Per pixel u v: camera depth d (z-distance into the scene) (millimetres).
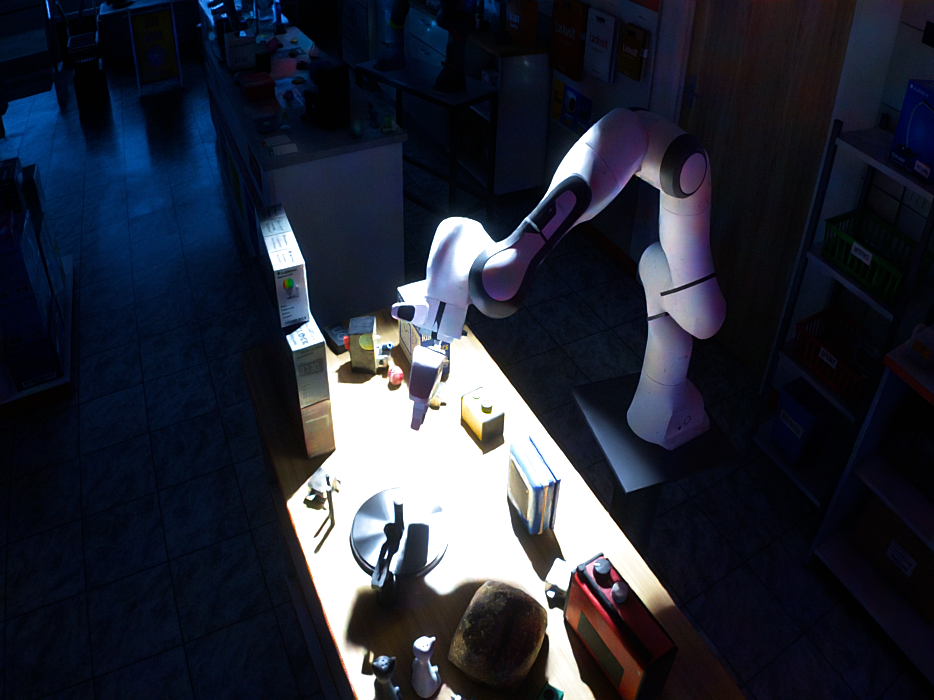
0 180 2602
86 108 5764
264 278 1440
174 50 5914
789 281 2929
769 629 2207
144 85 6233
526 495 1263
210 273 3677
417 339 1570
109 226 4051
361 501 1338
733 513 2601
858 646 2145
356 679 1056
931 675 1926
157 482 2537
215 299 3491
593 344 3378
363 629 1127
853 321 2472
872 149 2018
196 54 7042
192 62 6803
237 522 2433
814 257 2262
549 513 1277
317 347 1289
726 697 1056
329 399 1363
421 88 3766
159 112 5628
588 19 3556
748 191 3034
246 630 2107
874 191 2336
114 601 2120
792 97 2675
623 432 1626
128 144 5075
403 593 1187
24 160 4867
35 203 2985
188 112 5617
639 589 1217
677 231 1327
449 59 3696
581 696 1057
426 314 1142
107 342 3169
